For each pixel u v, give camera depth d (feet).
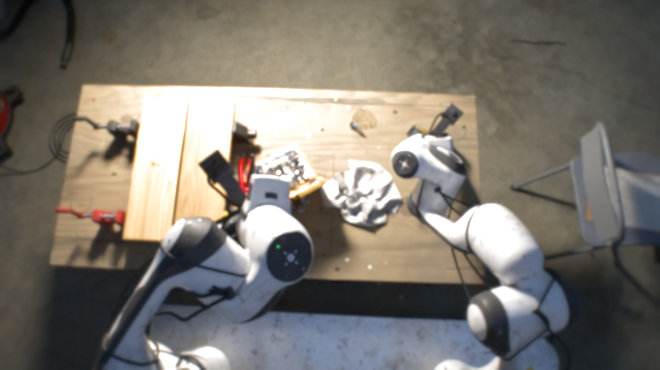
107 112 5.052
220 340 4.751
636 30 8.051
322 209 4.741
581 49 7.942
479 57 7.903
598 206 4.938
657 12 8.159
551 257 6.378
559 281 2.880
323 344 4.734
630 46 7.961
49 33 8.133
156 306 2.156
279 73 7.848
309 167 4.797
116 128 4.713
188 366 3.665
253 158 4.667
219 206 4.522
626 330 6.677
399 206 4.743
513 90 7.734
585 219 5.626
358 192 4.711
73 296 6.894
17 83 7.871
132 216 4.507
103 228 4.708
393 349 4.713
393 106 5.035
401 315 6.791
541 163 7.389
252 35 8.051
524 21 8.094
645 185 5.719
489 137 7.513
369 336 4.750
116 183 4.834
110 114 5.045
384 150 4.903
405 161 3.690
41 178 7.399
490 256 2.947
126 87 5.130
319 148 4.915
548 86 7.751
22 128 7.640
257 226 2.283
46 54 8.016
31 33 8.142
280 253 2.120
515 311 2.759
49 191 7.339
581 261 6.965
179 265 2.079
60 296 6.894
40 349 6.683
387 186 4.776
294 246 2.169
